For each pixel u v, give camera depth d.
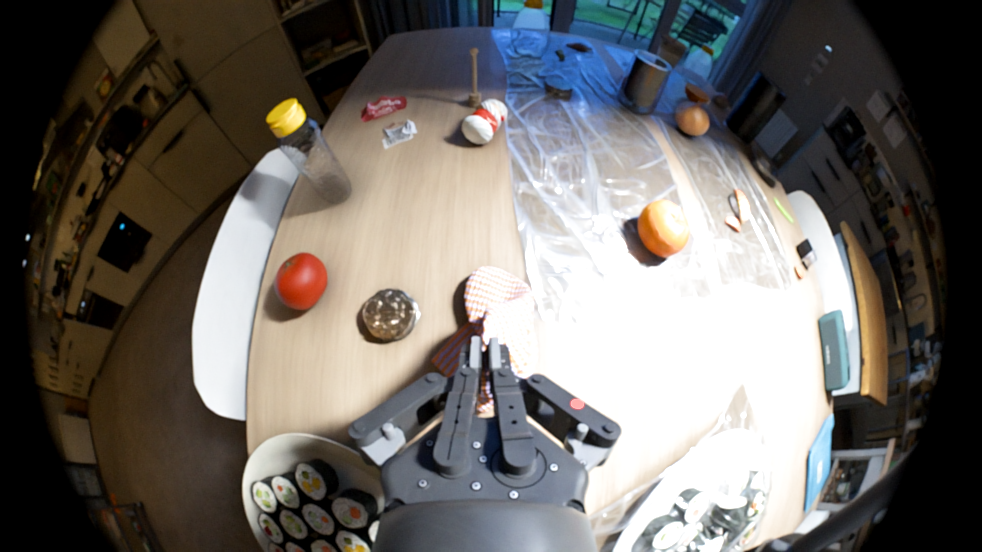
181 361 0.883
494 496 0.073
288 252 0.295
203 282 0.220
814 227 0.323
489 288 0.260
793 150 1.150
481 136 0.328
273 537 0.133
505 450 0.085
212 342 0.223
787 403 0.207
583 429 0.100
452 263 0.289
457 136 0.362
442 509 0.050
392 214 0.312
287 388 0.235
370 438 0.097
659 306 0.271
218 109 0.774
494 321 0.193
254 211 0.303
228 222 0.259
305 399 0.232
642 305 0.272
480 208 0.315
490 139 0.360
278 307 0.269
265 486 0.161
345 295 0.275
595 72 0.462
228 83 0.706
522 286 0.264
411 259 0.291
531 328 0.221
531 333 0.219
